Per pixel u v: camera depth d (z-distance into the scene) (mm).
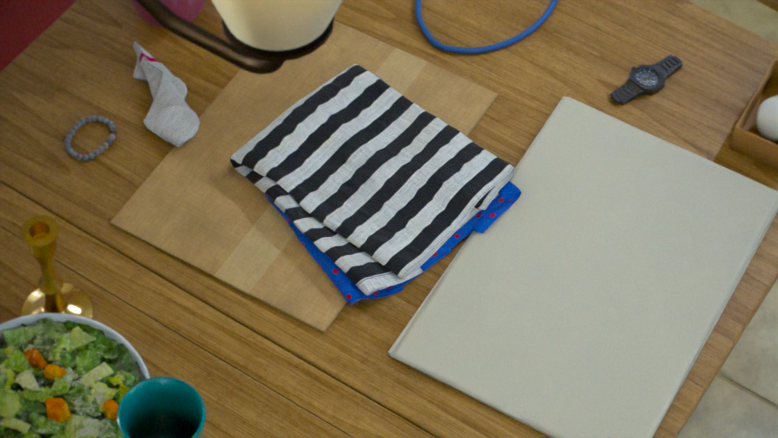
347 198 2019
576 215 2045
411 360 1916
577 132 2120
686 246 2031
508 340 1938
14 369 1821
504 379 1909
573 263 2002
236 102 2115
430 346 1928
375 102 2100
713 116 2159
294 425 1867
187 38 1138
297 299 1954
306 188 2018
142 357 1903
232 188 2038
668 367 1931
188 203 2022
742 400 2814
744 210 2068
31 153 2055
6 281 1948
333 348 1925
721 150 2128
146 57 2123
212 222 2008
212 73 2145
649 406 1902
